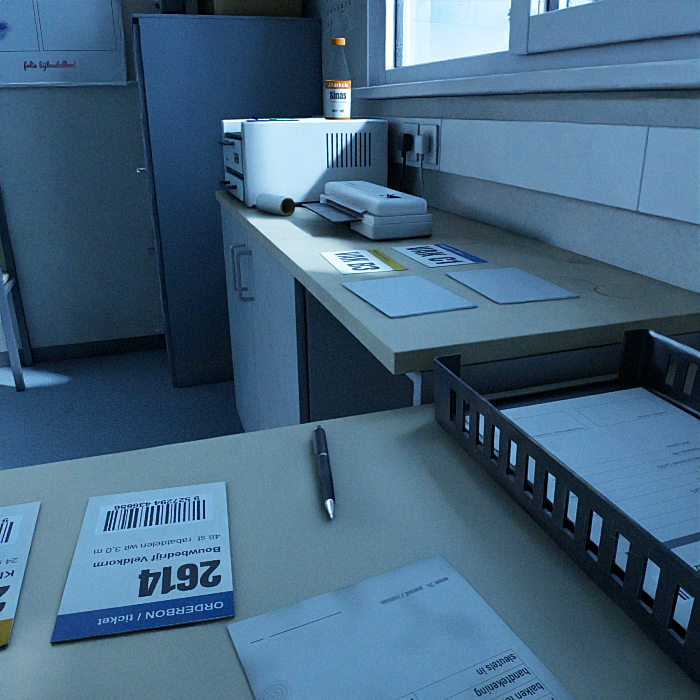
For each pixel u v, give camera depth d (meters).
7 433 2.113
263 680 0.327
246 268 1.523
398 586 0.393
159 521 0.454
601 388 0.659
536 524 0.452
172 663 0.338
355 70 1.910
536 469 0.438
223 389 2.447
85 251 2.623
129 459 0.540
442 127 1.319
